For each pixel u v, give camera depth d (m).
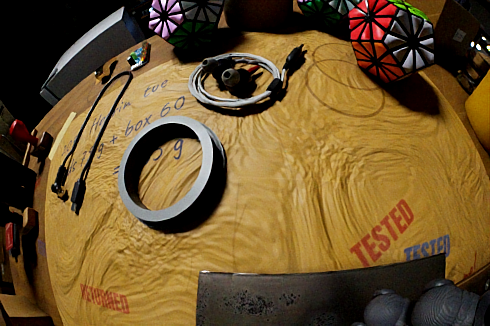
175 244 0.092
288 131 0.111
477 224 0.062
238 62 0.144
